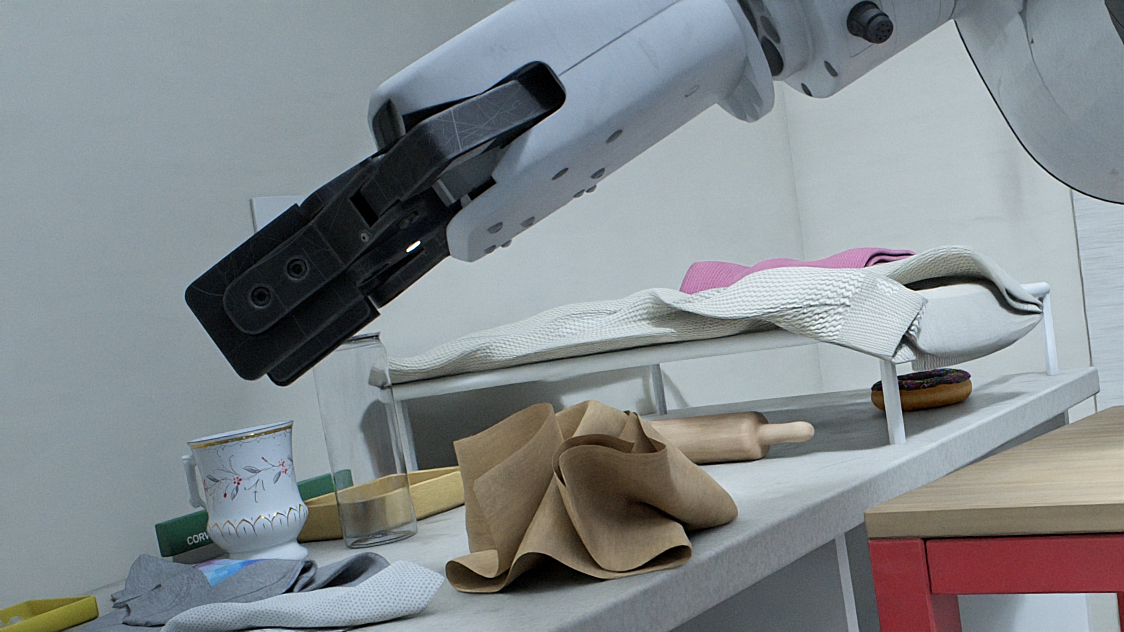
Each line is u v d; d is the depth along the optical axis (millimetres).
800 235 2322
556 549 756
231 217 1172
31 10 940
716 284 1572
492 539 846
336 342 417
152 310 1086
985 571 733
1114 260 2170
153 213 1083
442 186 376
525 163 356
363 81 1335
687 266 1970
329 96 1289
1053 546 713
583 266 1725
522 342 1253
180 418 1119
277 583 818
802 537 929
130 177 1056
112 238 1041
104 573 1036
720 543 836
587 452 791
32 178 958
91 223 1019
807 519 937
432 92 344
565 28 354
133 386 1068
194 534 1073
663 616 763
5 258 937
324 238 347
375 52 1351
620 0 359
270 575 837
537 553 784
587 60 358
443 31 1455
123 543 1057
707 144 2029
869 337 1126
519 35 350
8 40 922
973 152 2208
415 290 1423
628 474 804
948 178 2231
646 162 1868
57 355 991
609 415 848
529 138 355
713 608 1120
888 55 427
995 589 733
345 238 345
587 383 1730
